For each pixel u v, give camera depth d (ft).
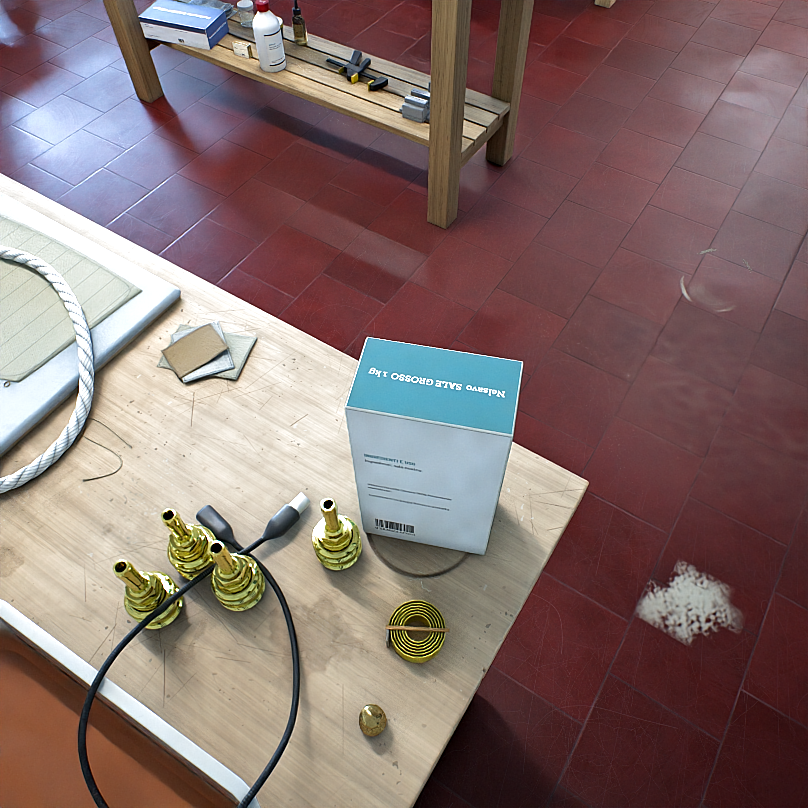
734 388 4.891
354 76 5.966
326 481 1.690
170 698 1.403
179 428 1.782
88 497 1.668
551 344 5.135
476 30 7.807
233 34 6.517
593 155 6.459
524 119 6.801
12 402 1.778
